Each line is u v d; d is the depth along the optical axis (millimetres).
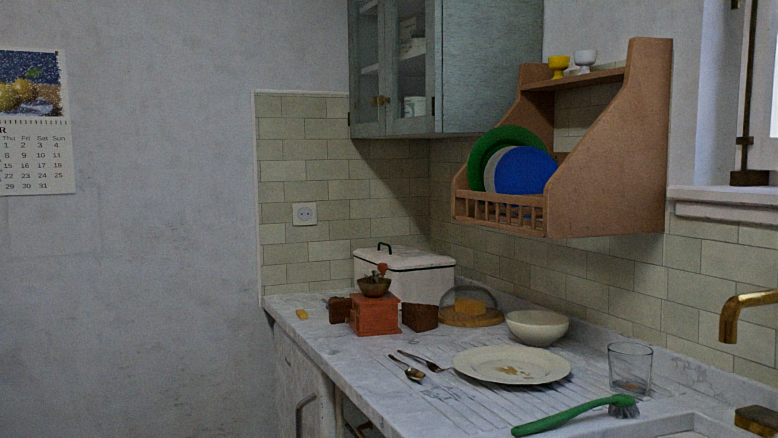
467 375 1328
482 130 1602
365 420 1350
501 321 1726
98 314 1911
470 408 1155
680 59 1260
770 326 1115
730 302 918
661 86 1268
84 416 1925
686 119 1253
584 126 1513
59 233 1852
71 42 1818
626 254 1411
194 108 1956
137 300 1948
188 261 1992
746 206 1129
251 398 2110
